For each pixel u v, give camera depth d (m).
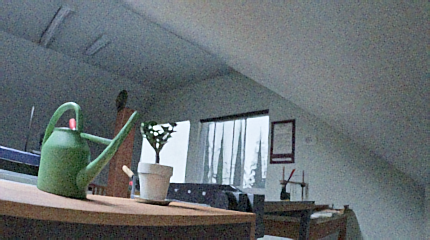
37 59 3.515
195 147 4.075
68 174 0.457
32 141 4.642
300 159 2.883
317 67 0.404
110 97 4.636
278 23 0.299
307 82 0.643
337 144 2.625
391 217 2.063
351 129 1.249
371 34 0.171
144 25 2.878
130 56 3.651
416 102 0.233
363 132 0.974
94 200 0.488
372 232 2.150
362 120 0.660
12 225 0.261
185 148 4.255
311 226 1.652
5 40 3.060
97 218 0.349
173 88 4.764
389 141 0.688
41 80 3.802
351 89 0.395
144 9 1.354
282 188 2.187
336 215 1.913
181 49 3.370
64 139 0.478
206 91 4.194
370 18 0.150
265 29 0.367
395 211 2.052
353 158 2.472
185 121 4.375
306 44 0.315
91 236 0.339
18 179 0.573
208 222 0.509
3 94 3.646
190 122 4.285
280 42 0.393
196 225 0.487
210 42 1.223
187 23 0.912
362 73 0.277
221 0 0.341
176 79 4.350
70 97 4.285
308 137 2.830
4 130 4.157
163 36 3.089
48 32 2.962
